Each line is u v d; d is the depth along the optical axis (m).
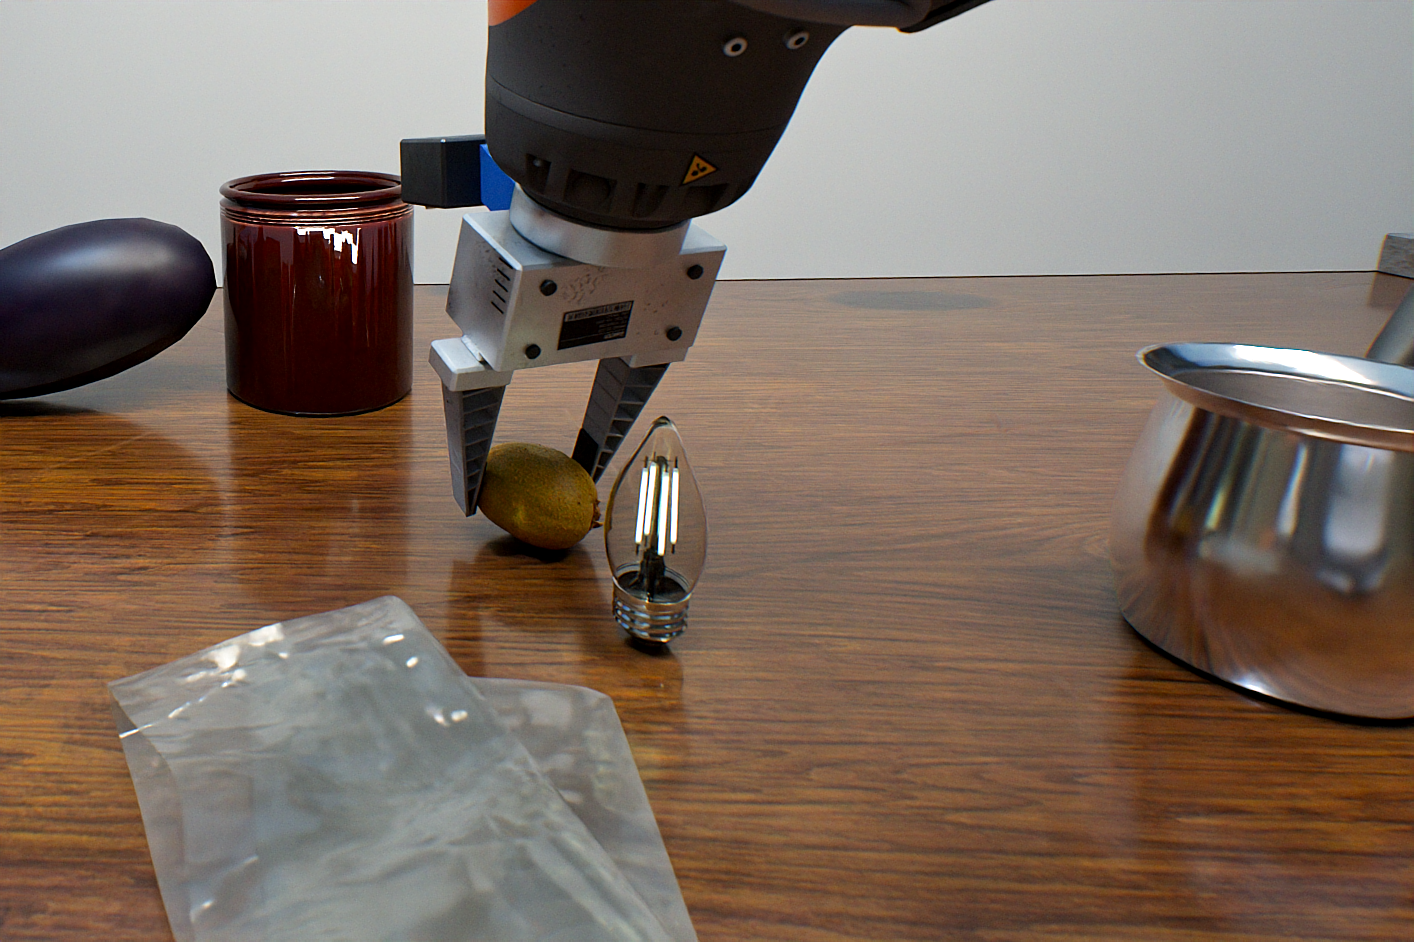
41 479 0.493
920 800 0.266
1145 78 0.787
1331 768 0.272
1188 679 0.312
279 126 0.857
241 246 0.565
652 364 0.385
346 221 0.537
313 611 0.367
